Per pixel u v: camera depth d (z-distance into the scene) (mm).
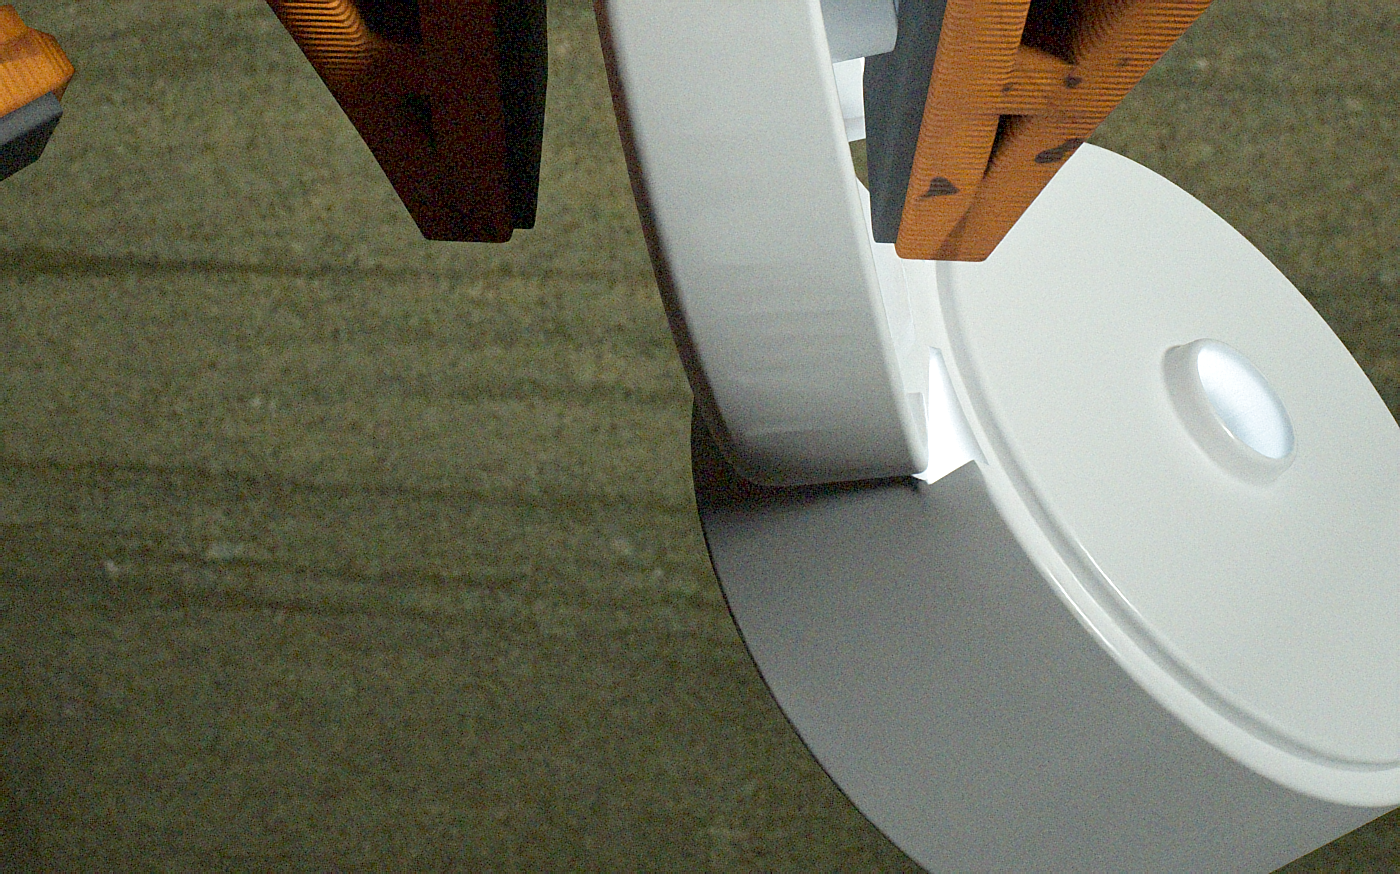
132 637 329
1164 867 93
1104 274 105
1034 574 88
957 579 91
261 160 320
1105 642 87
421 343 320
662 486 317
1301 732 89
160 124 321
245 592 326
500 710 323
